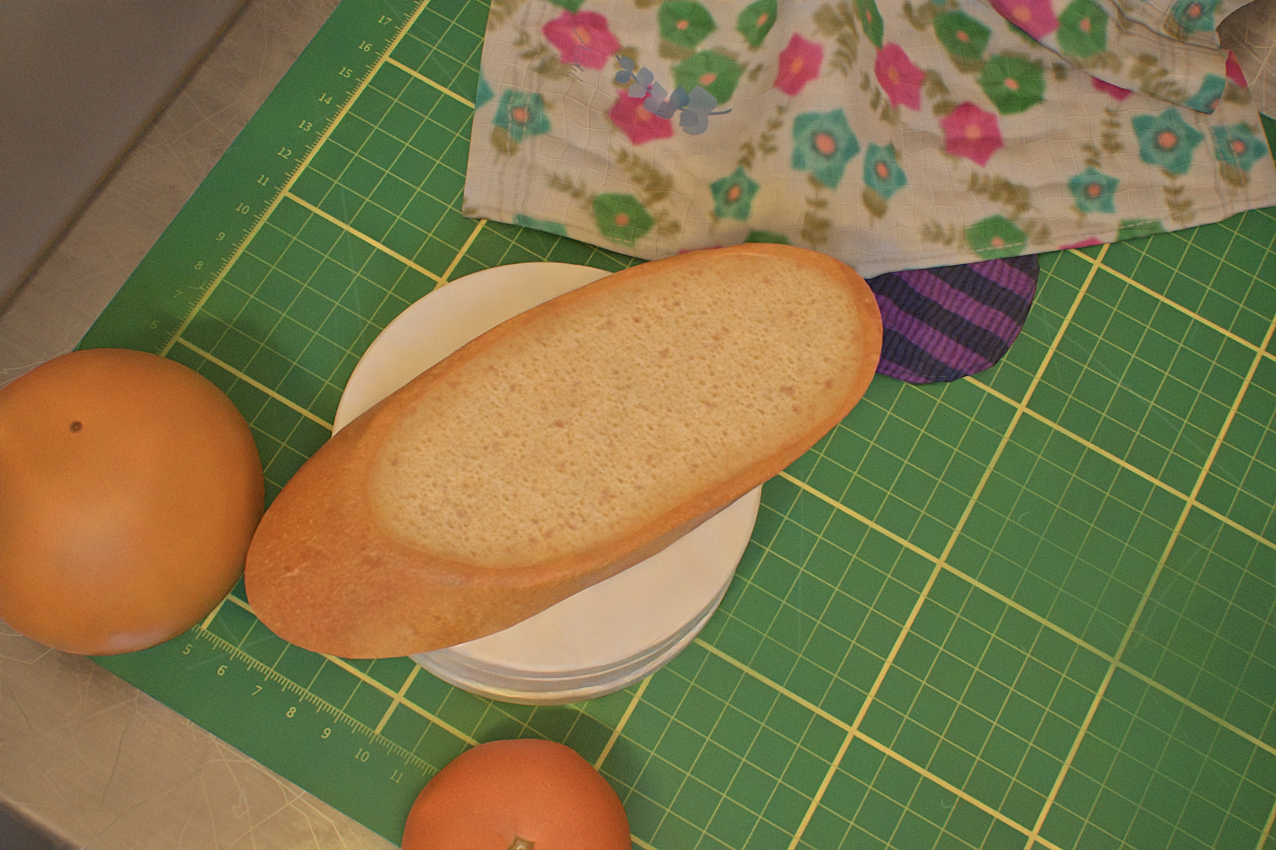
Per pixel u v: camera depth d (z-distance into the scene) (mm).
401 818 413
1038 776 429
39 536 368
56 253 460
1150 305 477
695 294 403
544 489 384
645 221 472
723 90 484
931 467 455
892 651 437
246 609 428
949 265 472
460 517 380
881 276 468
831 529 447
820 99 462
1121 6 490
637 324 399
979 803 425
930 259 471
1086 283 478
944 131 485
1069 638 442
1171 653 442
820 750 427
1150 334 474
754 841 418
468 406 389
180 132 476
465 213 469
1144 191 487
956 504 452
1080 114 494
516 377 393
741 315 402
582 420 390
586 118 479
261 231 464
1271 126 501
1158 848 425
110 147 538
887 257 468
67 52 485
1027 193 482
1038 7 479
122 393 378
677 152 480
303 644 386
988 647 439
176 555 376
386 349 414
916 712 432
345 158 474
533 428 389
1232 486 460
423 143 478
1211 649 444
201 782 415
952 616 441
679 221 473
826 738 428
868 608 440
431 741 420
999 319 469
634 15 495
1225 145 495
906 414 460
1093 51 483
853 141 464
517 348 395
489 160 473
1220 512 457
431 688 425
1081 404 465
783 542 445
